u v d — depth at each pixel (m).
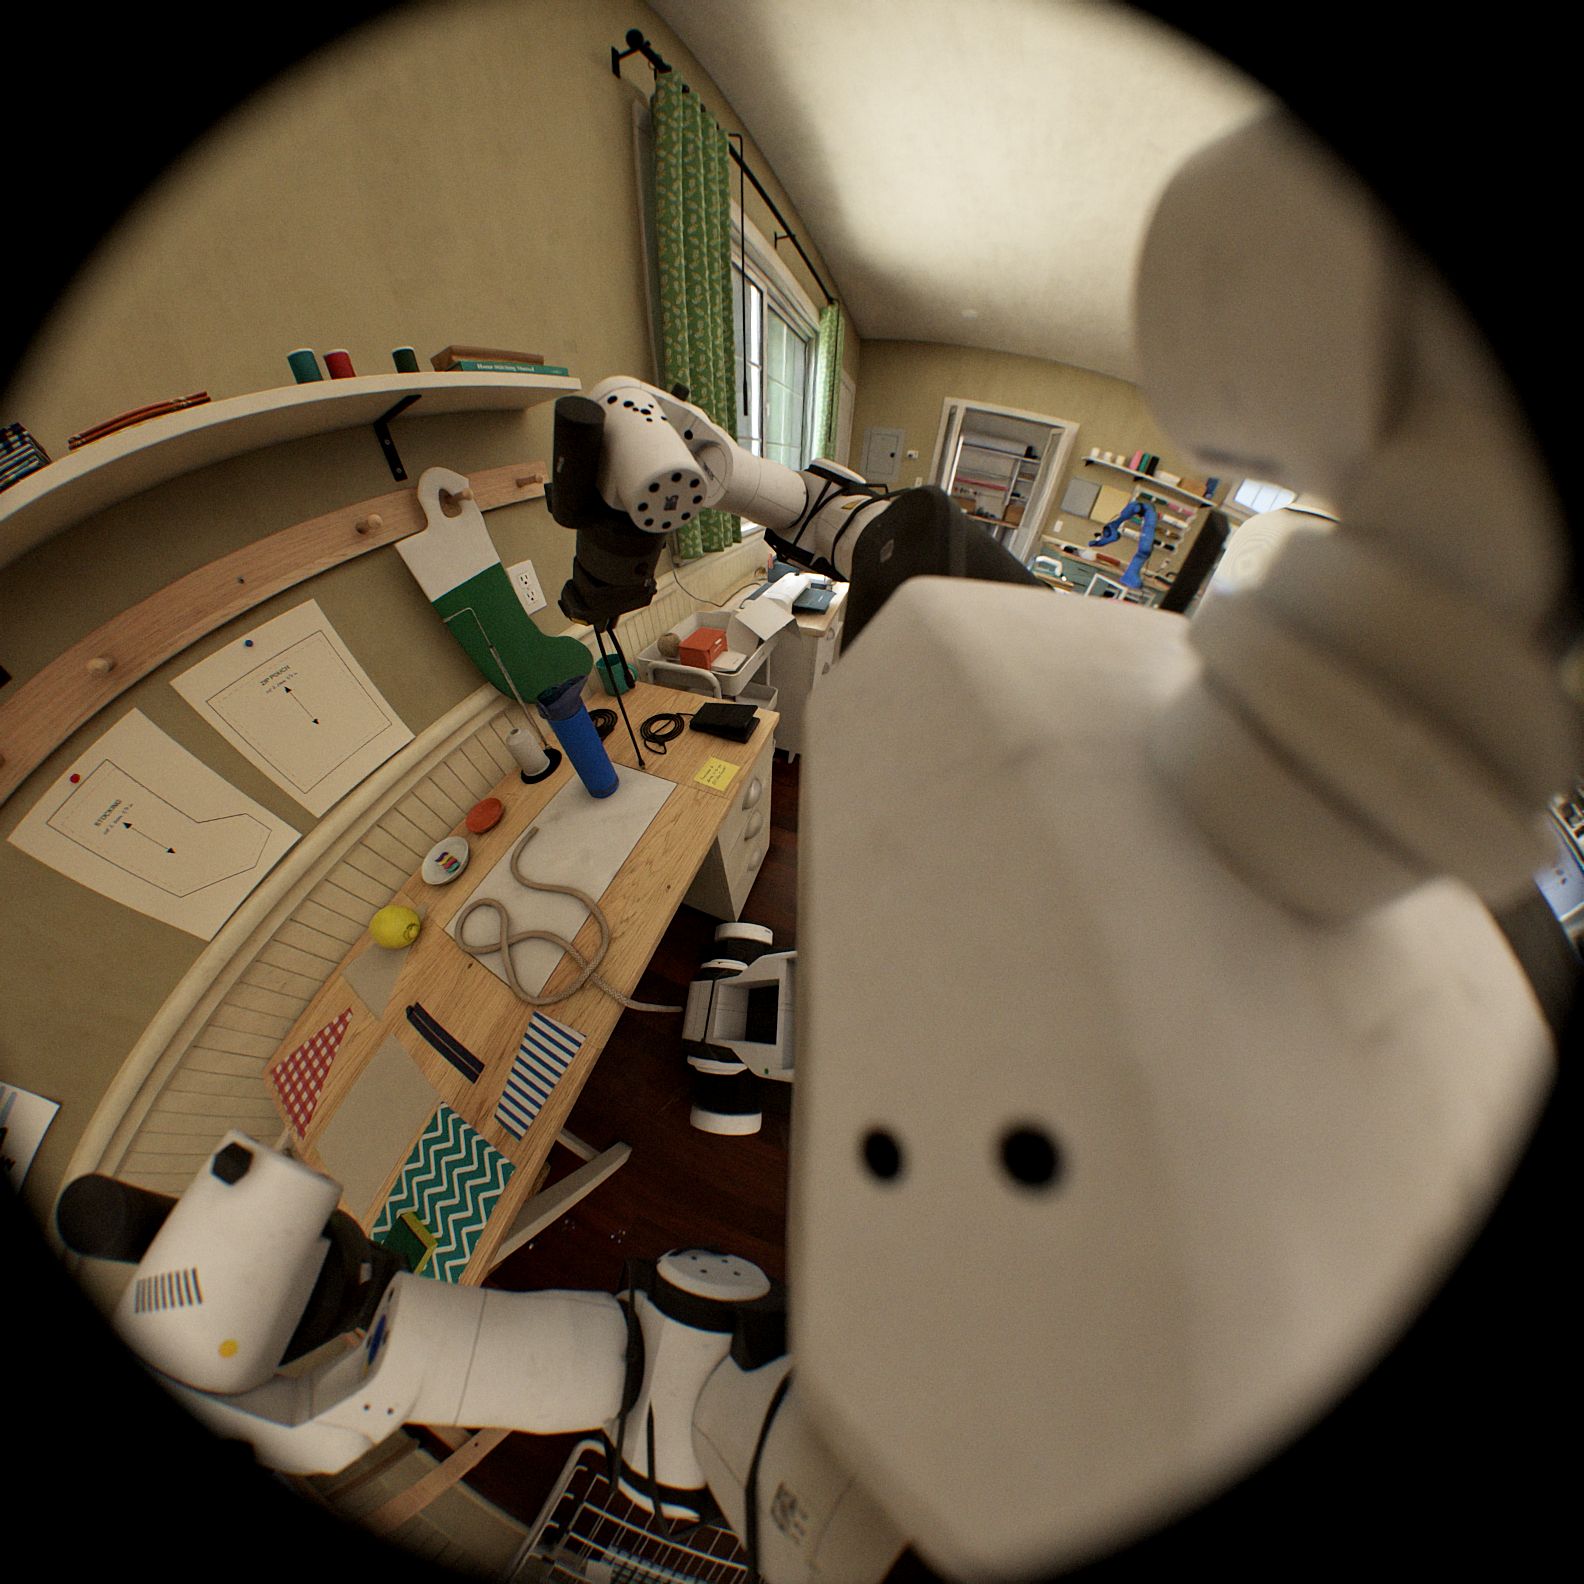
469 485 0.428
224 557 0.174
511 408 0.424
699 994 0.541
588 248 0.350
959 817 0.056
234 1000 0.234
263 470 0.179
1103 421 1.903
